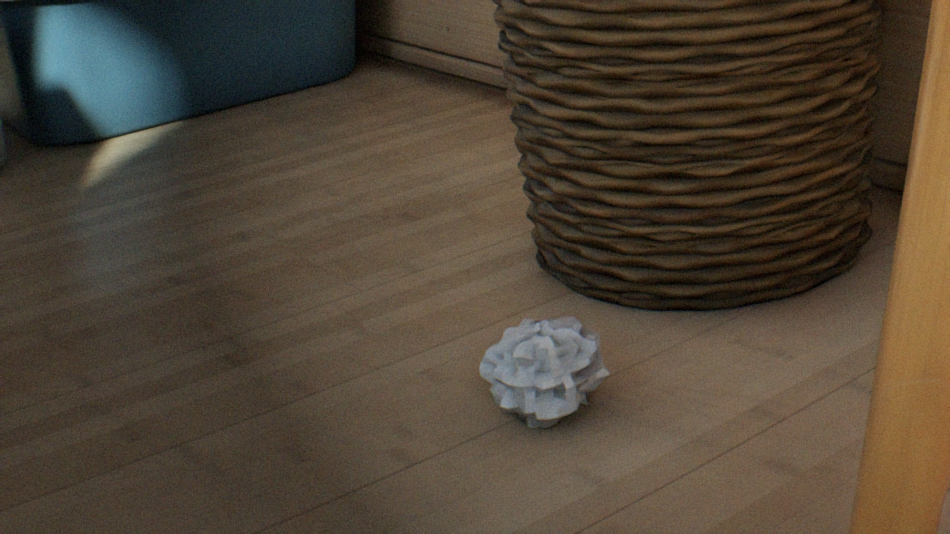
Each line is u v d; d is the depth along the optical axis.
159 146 1.036
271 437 0.585
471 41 1.196
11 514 0.501
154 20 1.067
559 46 0.690
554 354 0.590
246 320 0.711
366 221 0.867
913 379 0.365
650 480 0.556
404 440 0.587
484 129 1.068
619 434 0.595
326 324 0.709
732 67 0.684
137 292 0.745
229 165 0.986
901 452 0.369
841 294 0.742
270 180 0.950
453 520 0.523
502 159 0.992
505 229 0.851
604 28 0.681
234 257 0.803
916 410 0.366
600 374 0.607
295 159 0.999
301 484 0.545
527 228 0.852
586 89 0.694
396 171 0.968
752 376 0.649
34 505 0.510
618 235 0.714
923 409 0.365
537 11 0.699
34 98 1.017
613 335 0.697
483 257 0.805
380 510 0.528
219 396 0.622
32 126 1.029
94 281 0.760
